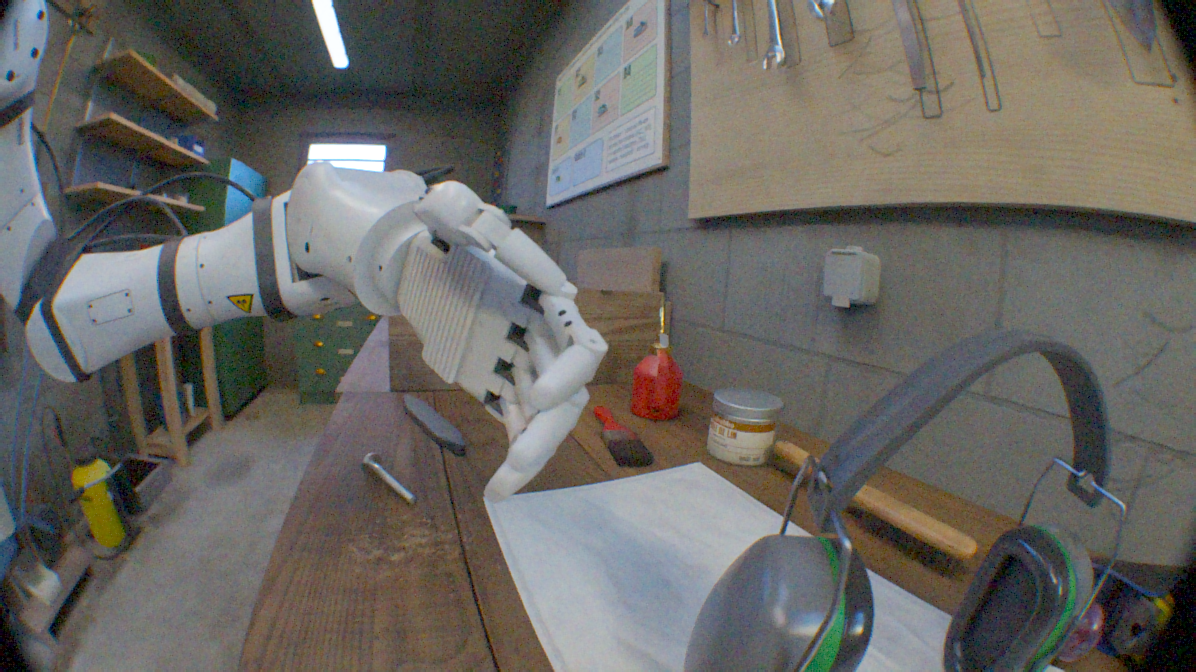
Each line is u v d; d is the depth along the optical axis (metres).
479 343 0.192
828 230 0.521
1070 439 0.178
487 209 0.146
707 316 0.790
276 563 0.198
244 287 0.233
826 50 0.451
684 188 0.855
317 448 0.388
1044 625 0.050
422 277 0.202
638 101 0.995
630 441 0.482
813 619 0.101
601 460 0.455
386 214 0.201
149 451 1.200
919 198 0.361
